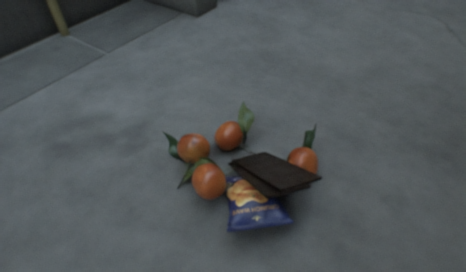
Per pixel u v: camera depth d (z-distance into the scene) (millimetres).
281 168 557
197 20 1097
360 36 979
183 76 866
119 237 542
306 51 931
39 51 987
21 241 543
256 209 505
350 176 612
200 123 733
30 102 812
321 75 845
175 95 809
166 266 504
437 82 805
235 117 742
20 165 664
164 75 873
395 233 527
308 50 934
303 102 770
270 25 1051
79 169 650
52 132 731
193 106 776
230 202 525
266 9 1136
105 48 984
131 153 676
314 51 929
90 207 586
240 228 489
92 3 1121
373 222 543
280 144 677
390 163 630
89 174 640
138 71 892
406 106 746
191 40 1002
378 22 1036
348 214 555
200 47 970
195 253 517
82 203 592
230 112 755
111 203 590
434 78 817
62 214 578
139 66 909
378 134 686
